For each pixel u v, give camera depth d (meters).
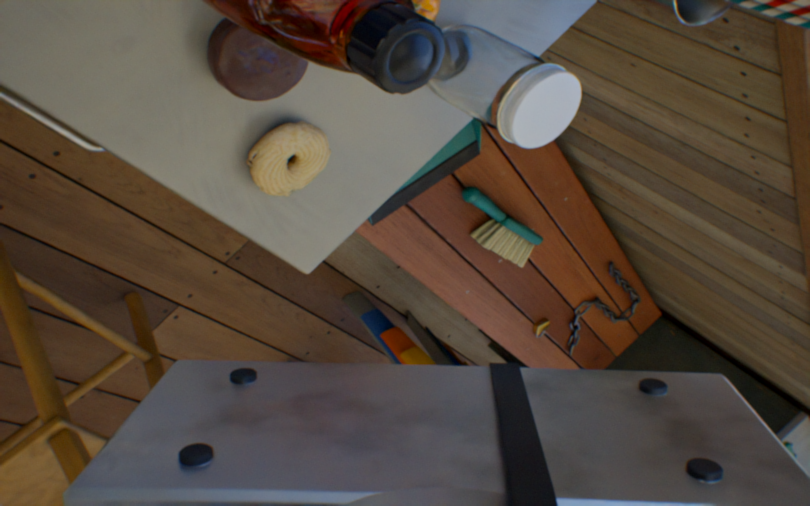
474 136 1.364
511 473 0.136
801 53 0.713
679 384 0.182
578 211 1.737
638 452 0.152
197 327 1.912
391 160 0.621
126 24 0.434
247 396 0.173
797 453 2.443
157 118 0.479
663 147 1.227
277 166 0.534
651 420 0.165
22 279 1.279
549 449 0.152
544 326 1.954
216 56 0.464
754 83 0.860
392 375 0.184
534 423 0.157
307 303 2.099
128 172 1.537
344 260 2.079
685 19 0.534
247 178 0.548
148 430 0.158
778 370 2.075
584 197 1.716
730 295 1.742
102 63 0.439
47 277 1.579
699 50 0.883
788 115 0.825
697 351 2.388
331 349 2.292
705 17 0.546
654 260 1.981
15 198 1.438
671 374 0.187
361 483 0.140
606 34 1.021
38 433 1.057
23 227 1.482
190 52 0.465
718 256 1.541
